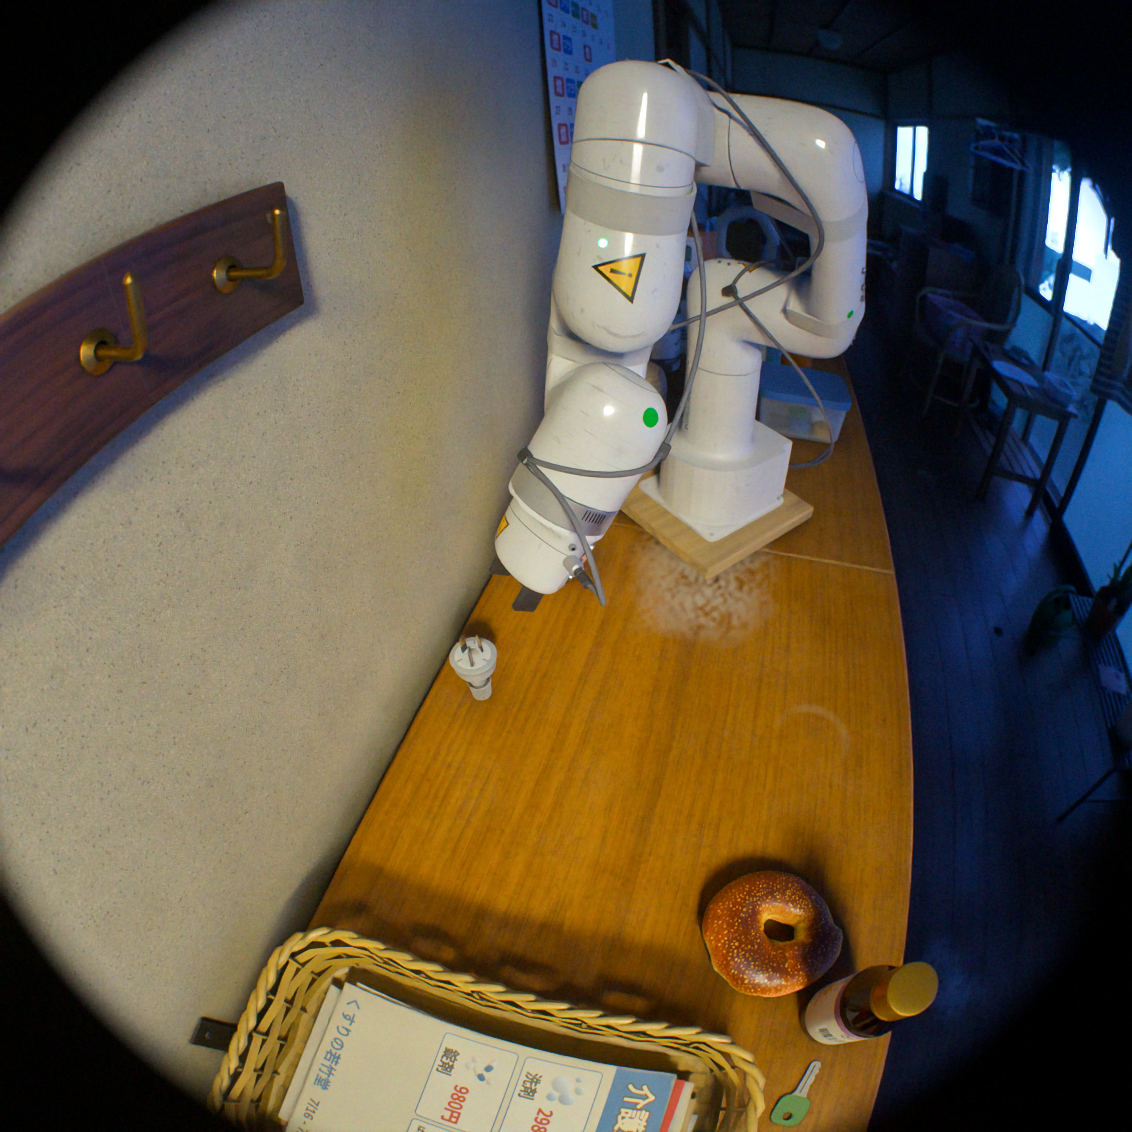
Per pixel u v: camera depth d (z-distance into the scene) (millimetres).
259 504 308
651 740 478
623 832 417
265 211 232
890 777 423
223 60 171
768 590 599
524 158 544
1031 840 1063
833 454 792
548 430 382
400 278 395
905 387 3028
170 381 209
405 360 430
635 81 256
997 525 2053
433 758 472
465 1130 223
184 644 262
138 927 211
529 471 395
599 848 408
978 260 2618
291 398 317
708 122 297
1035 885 959
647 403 366
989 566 1872
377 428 414
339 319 342
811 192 316
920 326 2790
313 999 303
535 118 542
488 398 594
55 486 159
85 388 164
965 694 1469
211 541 274
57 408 153
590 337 345
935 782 1276
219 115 189
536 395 732
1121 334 882
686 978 323
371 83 285
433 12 306
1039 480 1992
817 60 4352
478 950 347
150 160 165
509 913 370
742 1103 215
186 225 188
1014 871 1013
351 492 397
